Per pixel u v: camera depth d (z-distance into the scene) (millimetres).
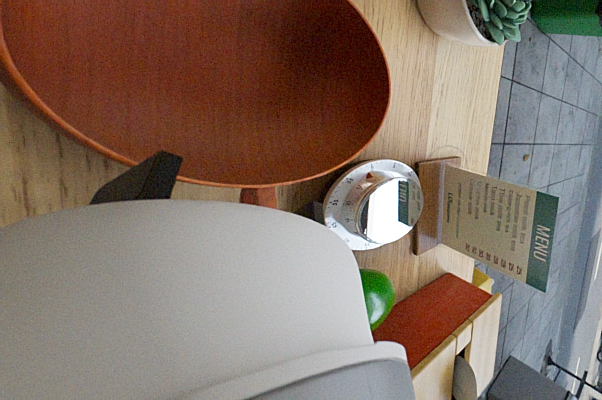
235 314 53
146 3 117
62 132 86
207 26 134
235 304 54
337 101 183
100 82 109
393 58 229
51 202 112
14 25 87
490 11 219
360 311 81
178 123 130
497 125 1537
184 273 52
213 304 52
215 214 63
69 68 101
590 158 3524
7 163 103
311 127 174
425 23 249
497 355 2167
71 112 98
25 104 81
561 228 3014
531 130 1915
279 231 71
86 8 104
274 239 69
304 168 155
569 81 2361
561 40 2056
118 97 114
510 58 1520
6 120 102
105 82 111
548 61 1937
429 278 322
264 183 130
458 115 310
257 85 154
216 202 67
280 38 158
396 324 257
